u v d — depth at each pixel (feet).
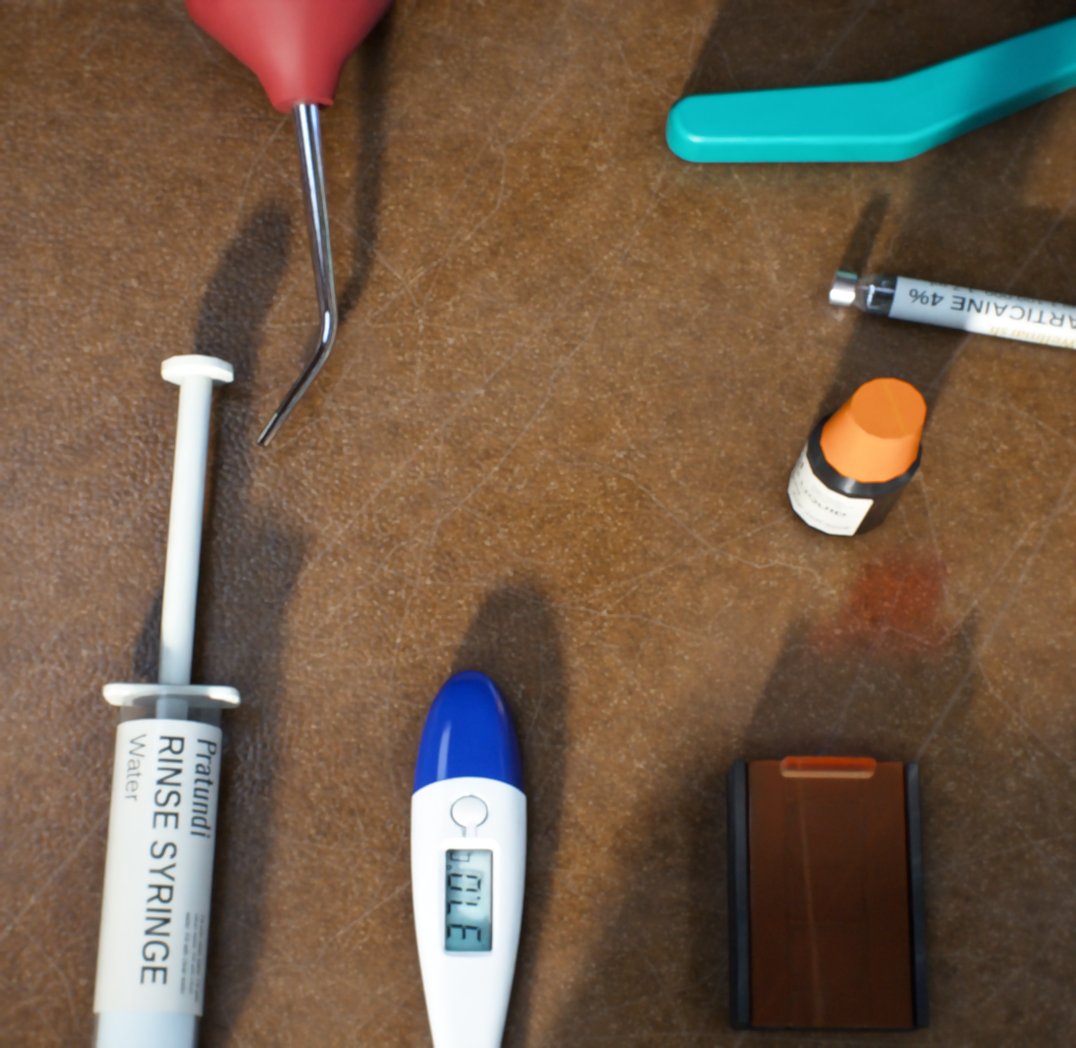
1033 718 1.598
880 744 1.589
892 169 1.715
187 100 1.711
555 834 1.563
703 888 1.556
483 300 1.673
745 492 1.638
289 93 1.646
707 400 1.657
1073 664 1.610
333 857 1.553
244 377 1.649
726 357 1.667
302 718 1.579
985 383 1.668
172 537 1.581
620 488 1.635
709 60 1.735
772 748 1.585
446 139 1.709
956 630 1.614
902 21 1.751
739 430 1.651
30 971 1.524
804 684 1.599
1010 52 1.698
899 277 1.664
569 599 1.610
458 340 1.663
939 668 1.606
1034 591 1.624
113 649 1.589
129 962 1.476
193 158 1.697
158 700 1.549
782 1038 1.529
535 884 1.552
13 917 1.534
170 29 1.727
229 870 1.548
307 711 1.581
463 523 1.624
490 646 1.599
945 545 1.632
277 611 1.601
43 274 1.667
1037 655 1.611
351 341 1.660
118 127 1.702
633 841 1.563
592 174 1.705
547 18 1.741
